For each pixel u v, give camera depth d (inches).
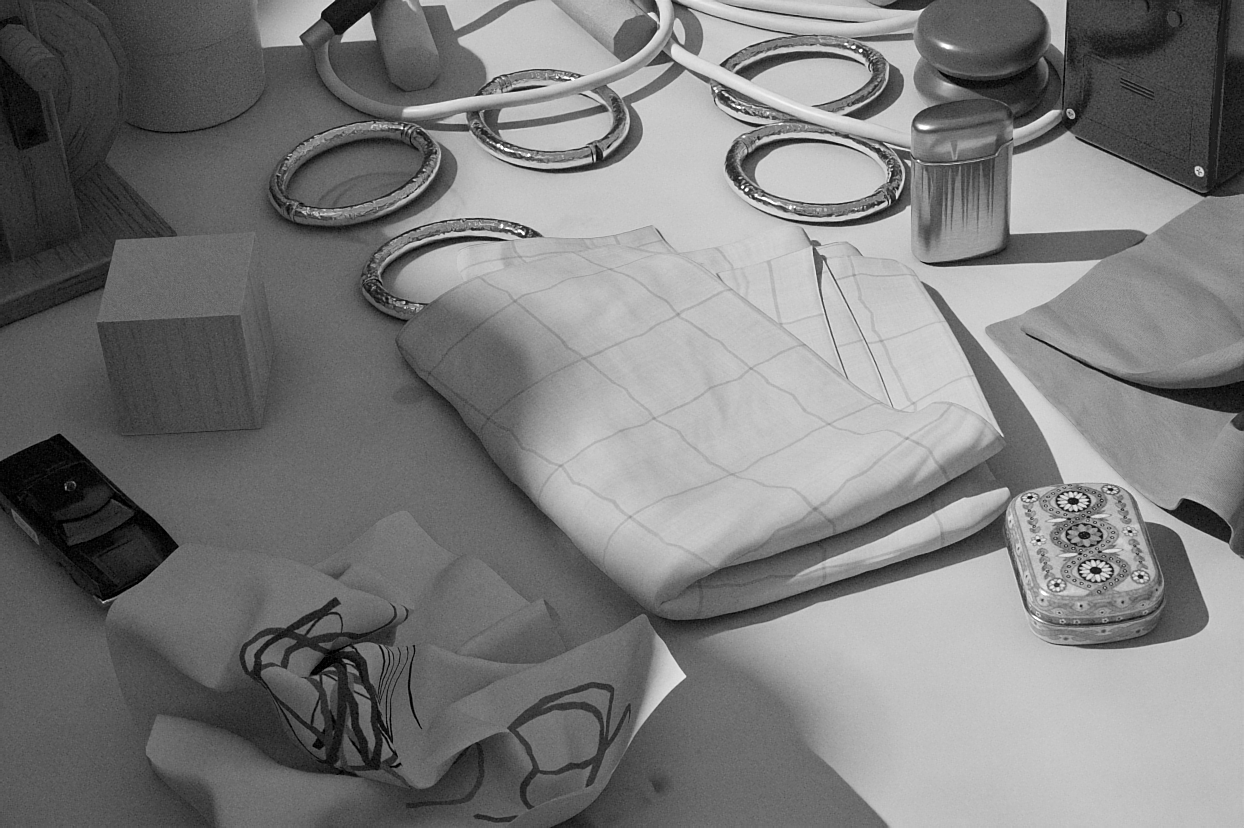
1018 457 37.25
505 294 39.56
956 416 35.79
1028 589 34.24
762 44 45.40
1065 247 40.98
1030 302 39.97
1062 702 33.56
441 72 46.01
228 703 33.27
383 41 45.68
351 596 32.41
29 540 37.18
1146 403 37.83
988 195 40.14
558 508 36.15
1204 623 34.49
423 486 37.55
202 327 37.68
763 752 33.22
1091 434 37.40
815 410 37.22
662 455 36.58
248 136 44.82
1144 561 34.29
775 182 42.82
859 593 35.32
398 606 33.42
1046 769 32.71
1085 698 33.59
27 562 36.82
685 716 33.78
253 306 38.62
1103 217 41.53
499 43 46.63
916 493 35.49
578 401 37.61
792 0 46.72
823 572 35.11
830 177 42.83
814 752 33.17
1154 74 41.19
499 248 40.91
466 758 33.02
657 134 44.10
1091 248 40.92
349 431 38.60
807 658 34.45
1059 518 34.99
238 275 38.27
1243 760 32.62
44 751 34.00
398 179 43.55
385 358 39.88
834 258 40.15
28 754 33.97
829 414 37.14
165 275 38.38
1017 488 36.75
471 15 47.42
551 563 36.15
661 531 34.97
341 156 44.18
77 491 36.62
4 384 39.96
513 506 37.11
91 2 44.01
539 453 36.90
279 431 38.70
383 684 32.42
